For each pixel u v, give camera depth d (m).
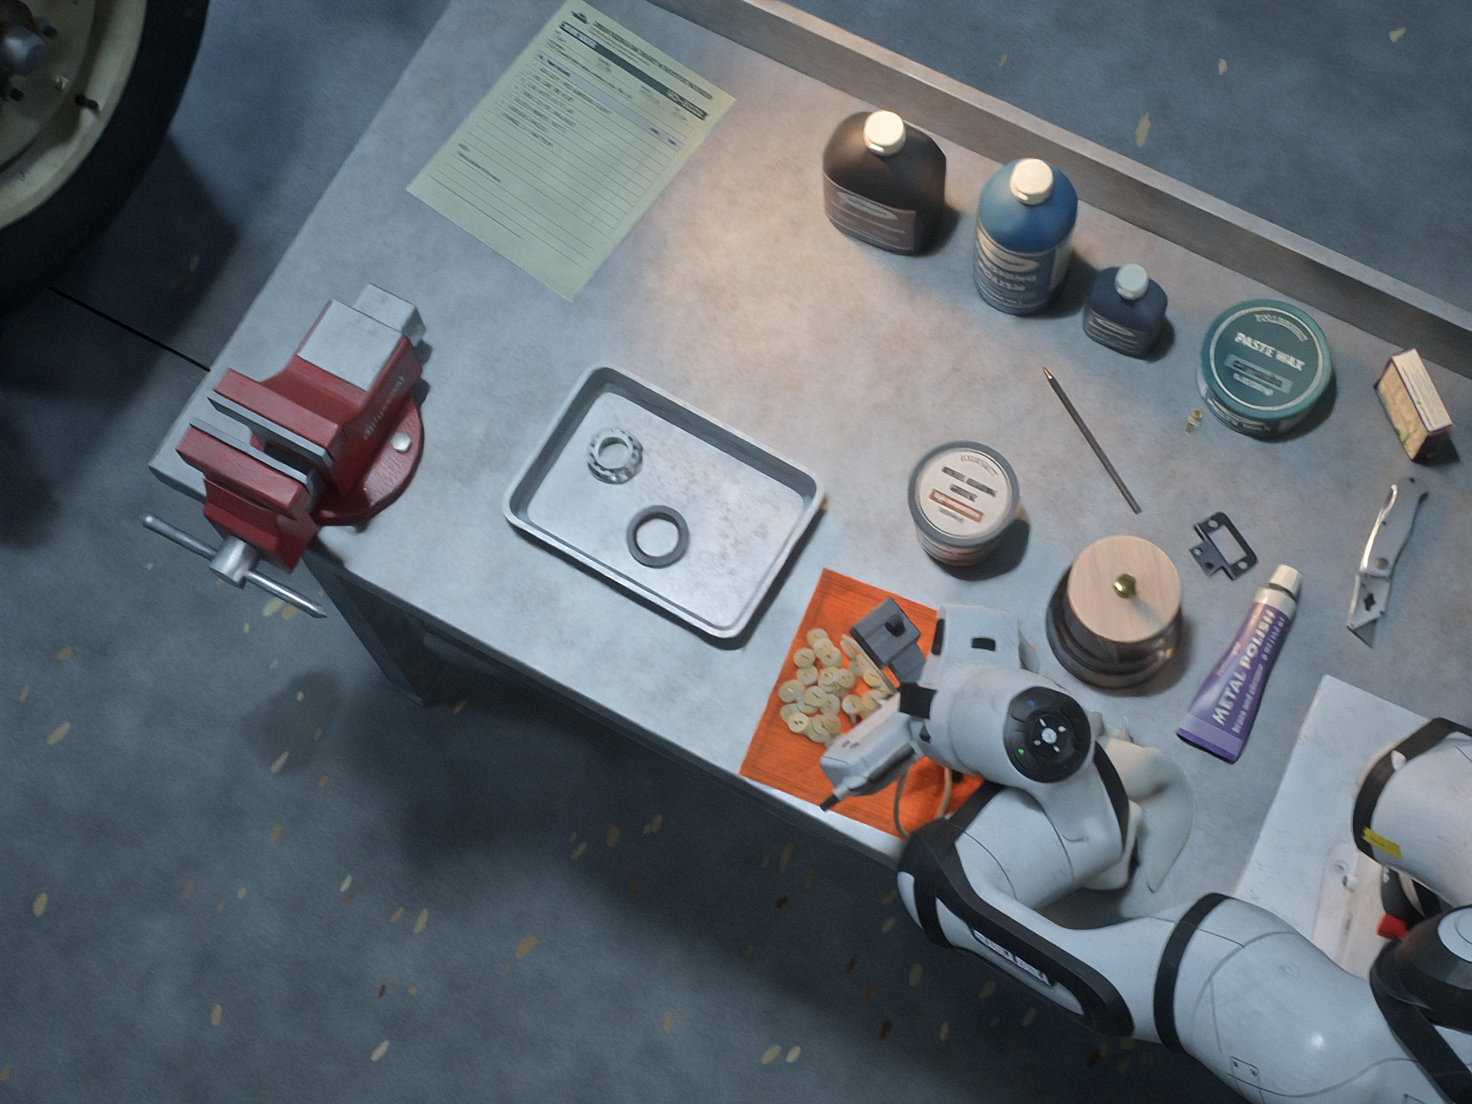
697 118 2.387
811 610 2.210
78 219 2.828
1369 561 2.188
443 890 3.033
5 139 2.694
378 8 3.468
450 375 2.308
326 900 3.036
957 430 2.264
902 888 1.754
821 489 2.213
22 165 2.767
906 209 2.232
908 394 2.278
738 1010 2.966
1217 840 2.123
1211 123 3.342
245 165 3.393
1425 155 3.310
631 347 2.308
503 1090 2.947
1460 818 1.697
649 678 2.197
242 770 3.098
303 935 3.023
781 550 2.226
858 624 1.885
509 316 2.325
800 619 2.209
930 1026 2.948
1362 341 2.274
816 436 2.269
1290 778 2.126
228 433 2.298
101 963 3.023
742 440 2.236
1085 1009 1.608
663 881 3.024
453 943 3.010
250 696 3.131
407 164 2.386
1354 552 2.205
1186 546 2.215
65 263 2.843
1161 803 2.129
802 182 2.359
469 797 3.072
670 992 2.977
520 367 2.307
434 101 2.408
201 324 3.313
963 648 1.832
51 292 3.341
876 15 3.425
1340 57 3.367
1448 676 2.162
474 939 3.011
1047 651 2.188
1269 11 3.397
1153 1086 2.912
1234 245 2.259
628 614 2.219
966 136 2.340
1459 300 3.236
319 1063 2.969
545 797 3.067
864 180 2.220
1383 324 2.247
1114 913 2.105
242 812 3.080
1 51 2.591
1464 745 1.754
